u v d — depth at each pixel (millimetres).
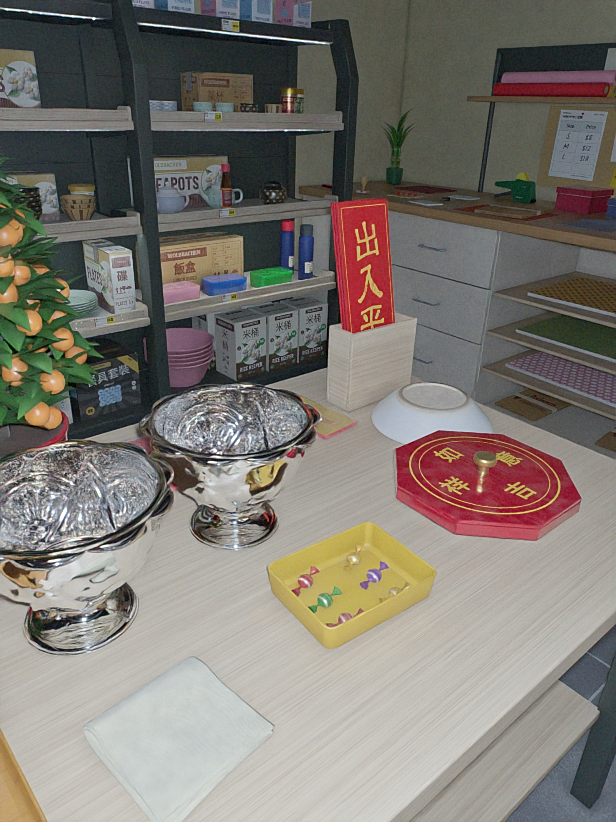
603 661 1612
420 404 1158
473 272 2496
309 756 582
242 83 2568
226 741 585
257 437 936
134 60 2009
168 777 552
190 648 693
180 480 788
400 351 1279
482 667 681
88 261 2468
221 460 728
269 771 568
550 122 2774
